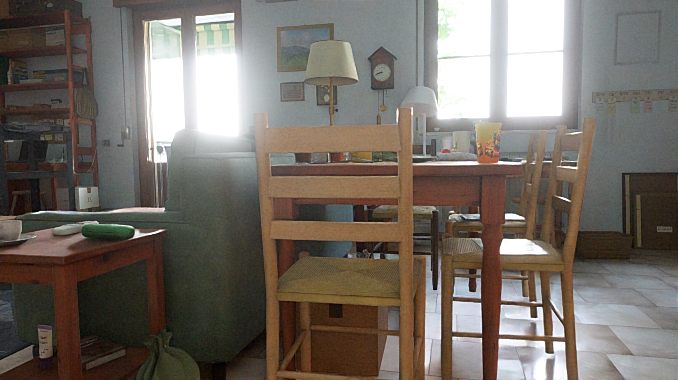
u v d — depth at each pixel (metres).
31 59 5.118
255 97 4.524
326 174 1.406
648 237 3.694
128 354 1.393
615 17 3.736
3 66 4.955
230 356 1.479
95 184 4.987
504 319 2.174
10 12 4.695
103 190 5.024
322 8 4.300
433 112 2.373
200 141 1.662
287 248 1.509
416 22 4.073
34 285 1.582
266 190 1.100
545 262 1.414
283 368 1.245
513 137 3.989
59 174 3.901
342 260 1.430
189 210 1.439
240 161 1.528
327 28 4.290
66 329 1.058
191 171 1.427
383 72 4.114
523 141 3.972
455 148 2.143
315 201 1.487
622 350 1.817
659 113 3.714
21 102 5.194
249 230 1.582
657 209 3.693
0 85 4.860
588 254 3.389
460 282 2.813
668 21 3.651
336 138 1.036
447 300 1.465
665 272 2.993
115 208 5.005
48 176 3.827
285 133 1.062
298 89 4.405
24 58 5.139
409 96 2.314
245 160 1.568
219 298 1.444
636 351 1.807
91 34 4.911
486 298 1.369
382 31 4.185
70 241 1.219
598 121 3.823
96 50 4.911
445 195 1.388
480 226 2.159
